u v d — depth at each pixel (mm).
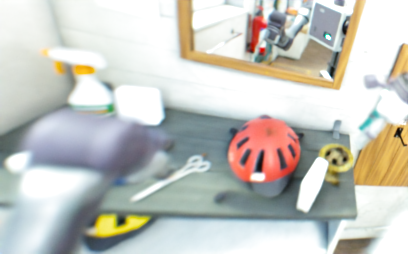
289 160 549
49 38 467
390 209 1249
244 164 510
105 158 192
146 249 517
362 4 608
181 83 624
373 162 968
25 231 152
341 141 798
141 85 599
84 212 184
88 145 187
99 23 499
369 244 1314
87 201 186
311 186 465
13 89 415
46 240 159
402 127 896
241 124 694
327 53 672
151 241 535
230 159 514
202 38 567
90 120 197
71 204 174
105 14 493
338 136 816
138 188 415
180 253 538
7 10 381
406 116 382
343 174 659
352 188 623
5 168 346
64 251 170
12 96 415
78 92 449
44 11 445
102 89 479
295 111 766
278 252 630
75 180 180
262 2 559
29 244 152
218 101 681
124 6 493
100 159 190
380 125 377
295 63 665
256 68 631
